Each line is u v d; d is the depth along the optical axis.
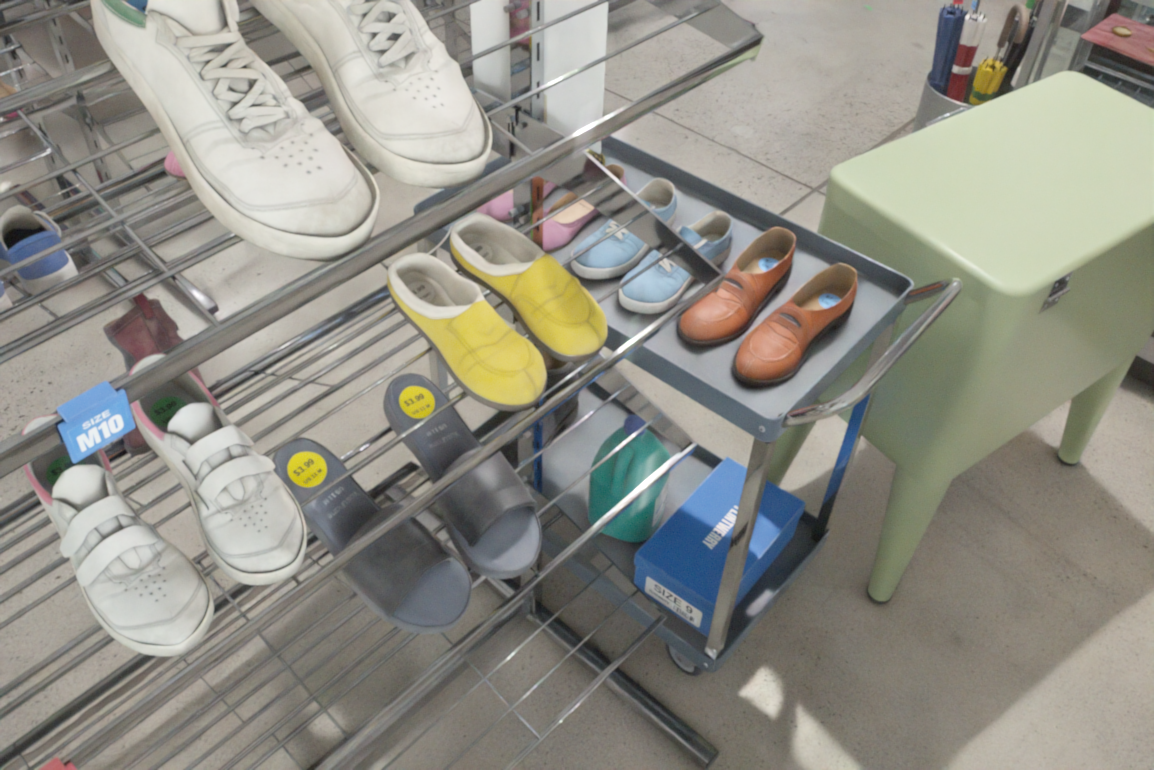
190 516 2.246
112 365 2.582
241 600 2.097
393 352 1.389
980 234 1.621
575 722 1.926
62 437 0.571
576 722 1.926
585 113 1.208
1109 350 1.990
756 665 2.024
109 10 0.671
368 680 1.975
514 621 2.008
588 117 1.209
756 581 1.986
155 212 1.165
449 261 2.927
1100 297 1.750
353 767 1.803
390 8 0.734
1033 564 2.218
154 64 0.671
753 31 0.938
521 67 1.204
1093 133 1.868
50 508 0.781
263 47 3.846
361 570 1.099
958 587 2.170
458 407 2.512
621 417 2.298
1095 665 2.040
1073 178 1.753
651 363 1.470
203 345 0.619
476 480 1.170
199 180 0.673
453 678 1.930
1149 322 2.048
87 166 3.235
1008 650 2.061
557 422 2.223
